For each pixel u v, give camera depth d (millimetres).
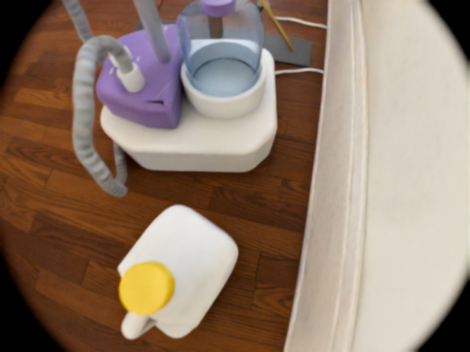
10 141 549
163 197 493
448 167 149
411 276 162
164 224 256
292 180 508
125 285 187
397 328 156
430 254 148
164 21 702
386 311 178
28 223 466
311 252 400
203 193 497
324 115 534
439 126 166
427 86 189
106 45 262
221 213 481
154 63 375
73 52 670
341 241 287
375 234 233
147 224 472
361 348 193
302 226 471
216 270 240
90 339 384
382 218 227
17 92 617
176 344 388
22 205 482
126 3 764
